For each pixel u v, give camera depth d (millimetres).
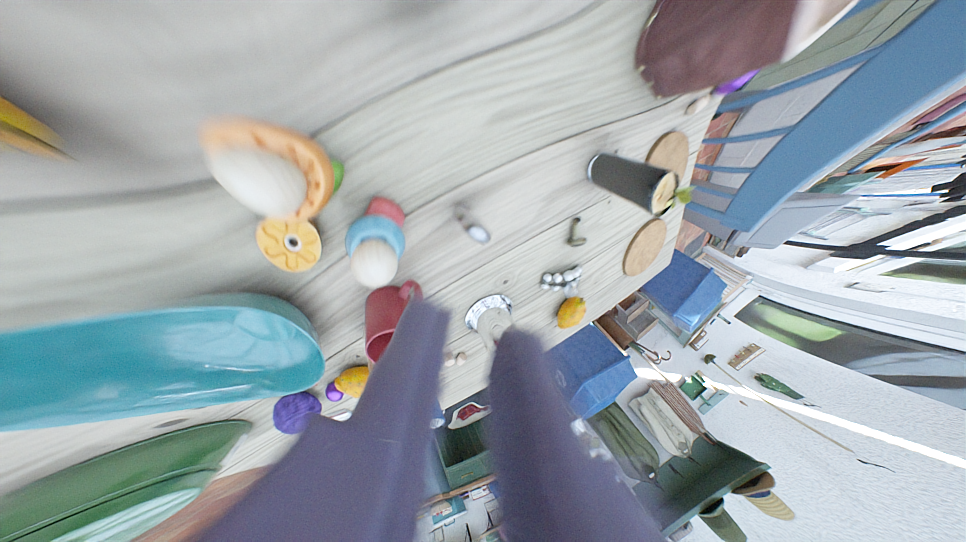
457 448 2251
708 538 1338
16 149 158
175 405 227
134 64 147
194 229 190
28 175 163
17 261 184
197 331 230
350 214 254
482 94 230
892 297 1936
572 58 234
